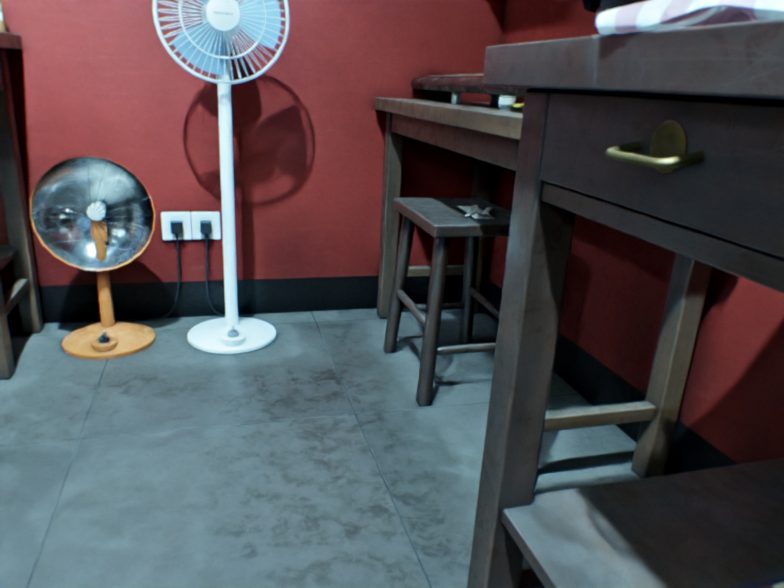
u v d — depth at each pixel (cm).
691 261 110.7
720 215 36.2
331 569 99.3
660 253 130.2
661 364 119.3
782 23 28.3
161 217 187.2
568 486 123.5
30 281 175.6
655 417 121.5
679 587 58.9
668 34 35.5
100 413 140.7
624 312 142.7
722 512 70.0
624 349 143.2
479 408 152.0
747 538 66.0
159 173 182.9
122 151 178.3
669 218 40.4
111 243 171.1
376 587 96.2
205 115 181.0
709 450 118.9
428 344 147.6
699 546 64.5
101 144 176.2
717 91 32.2
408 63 191.2
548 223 58.5
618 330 145.1
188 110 179.3
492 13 192.8
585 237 156.6
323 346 182.7
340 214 201.4
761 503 71.9
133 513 109.4
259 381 159.7
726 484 75.2
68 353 168.7
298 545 104.1
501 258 203.4
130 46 170.0
